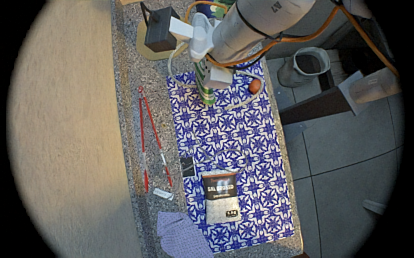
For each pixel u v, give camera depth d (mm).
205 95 540
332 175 1471
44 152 257
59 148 294
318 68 1337
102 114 469
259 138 631
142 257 515
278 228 596
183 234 585
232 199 573
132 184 537
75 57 379
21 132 216
